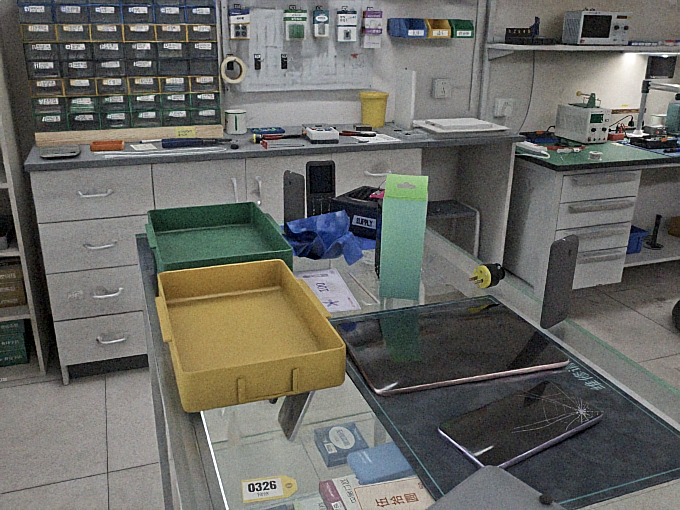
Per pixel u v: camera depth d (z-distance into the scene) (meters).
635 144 2.900
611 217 2.755
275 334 0.805
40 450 1.985
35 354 2.511
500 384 0.704
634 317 2.943
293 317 0.851
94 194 2.084
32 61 2.167
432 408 0.659
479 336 0.793
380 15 2.641
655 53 3.025
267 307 0.878
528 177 2.810
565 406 0.647
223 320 0.839
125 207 2.173
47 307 2.657
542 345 0.773
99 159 2.077
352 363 0.742
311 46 2.639
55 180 2.066
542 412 0.637
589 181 2.601
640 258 3.175
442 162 3.070
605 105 3.287
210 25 2.451
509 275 2.987
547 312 0.821
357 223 1.166
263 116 2.695
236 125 2.493
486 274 0.945
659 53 3.033
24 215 2.320
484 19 2.889
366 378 0.704
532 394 0.667
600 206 2.667
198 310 0.866
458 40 2.881
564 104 3.065
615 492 0.544
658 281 3.355
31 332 2.659
